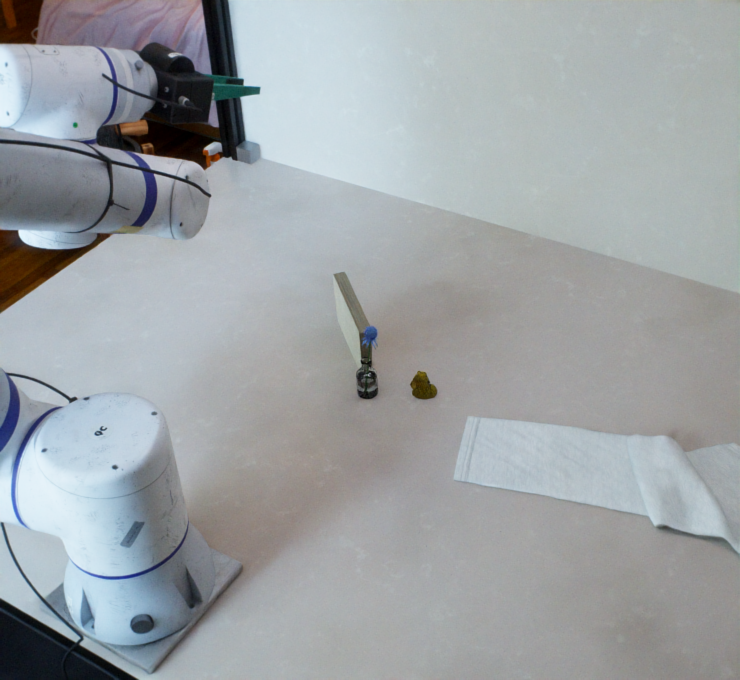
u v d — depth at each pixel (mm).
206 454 1616
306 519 1504
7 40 4886
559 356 1766
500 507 1507
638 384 1703
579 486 1526
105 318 1901
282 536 1481
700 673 1283
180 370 1777
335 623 1362
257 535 1484
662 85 1742
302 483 1560
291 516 1509
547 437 1609
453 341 1809
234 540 1478
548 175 1964
